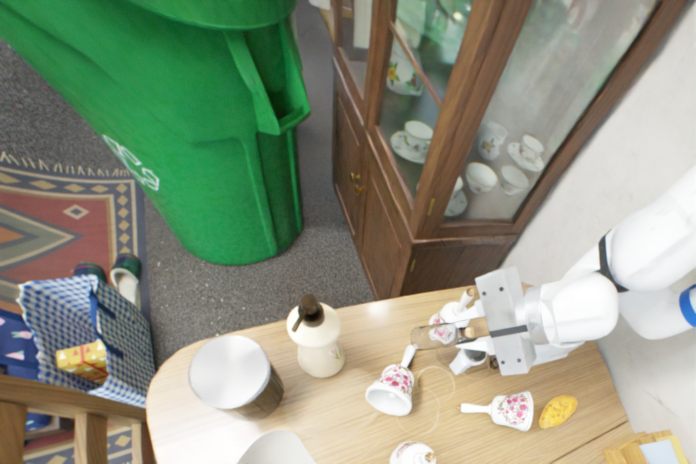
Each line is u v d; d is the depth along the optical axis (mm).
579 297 318
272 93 626
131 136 564
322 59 1550
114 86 483
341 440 463
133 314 837
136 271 938
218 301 1074
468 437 543
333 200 1355
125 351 758
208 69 491
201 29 448
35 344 645
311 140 1384
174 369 391
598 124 531
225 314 1076
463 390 560
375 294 1160
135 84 474
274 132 673
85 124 981
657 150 464
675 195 230
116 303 753
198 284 1054
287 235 1160
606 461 652
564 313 331
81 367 683
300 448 434
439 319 527
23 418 262
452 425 537
